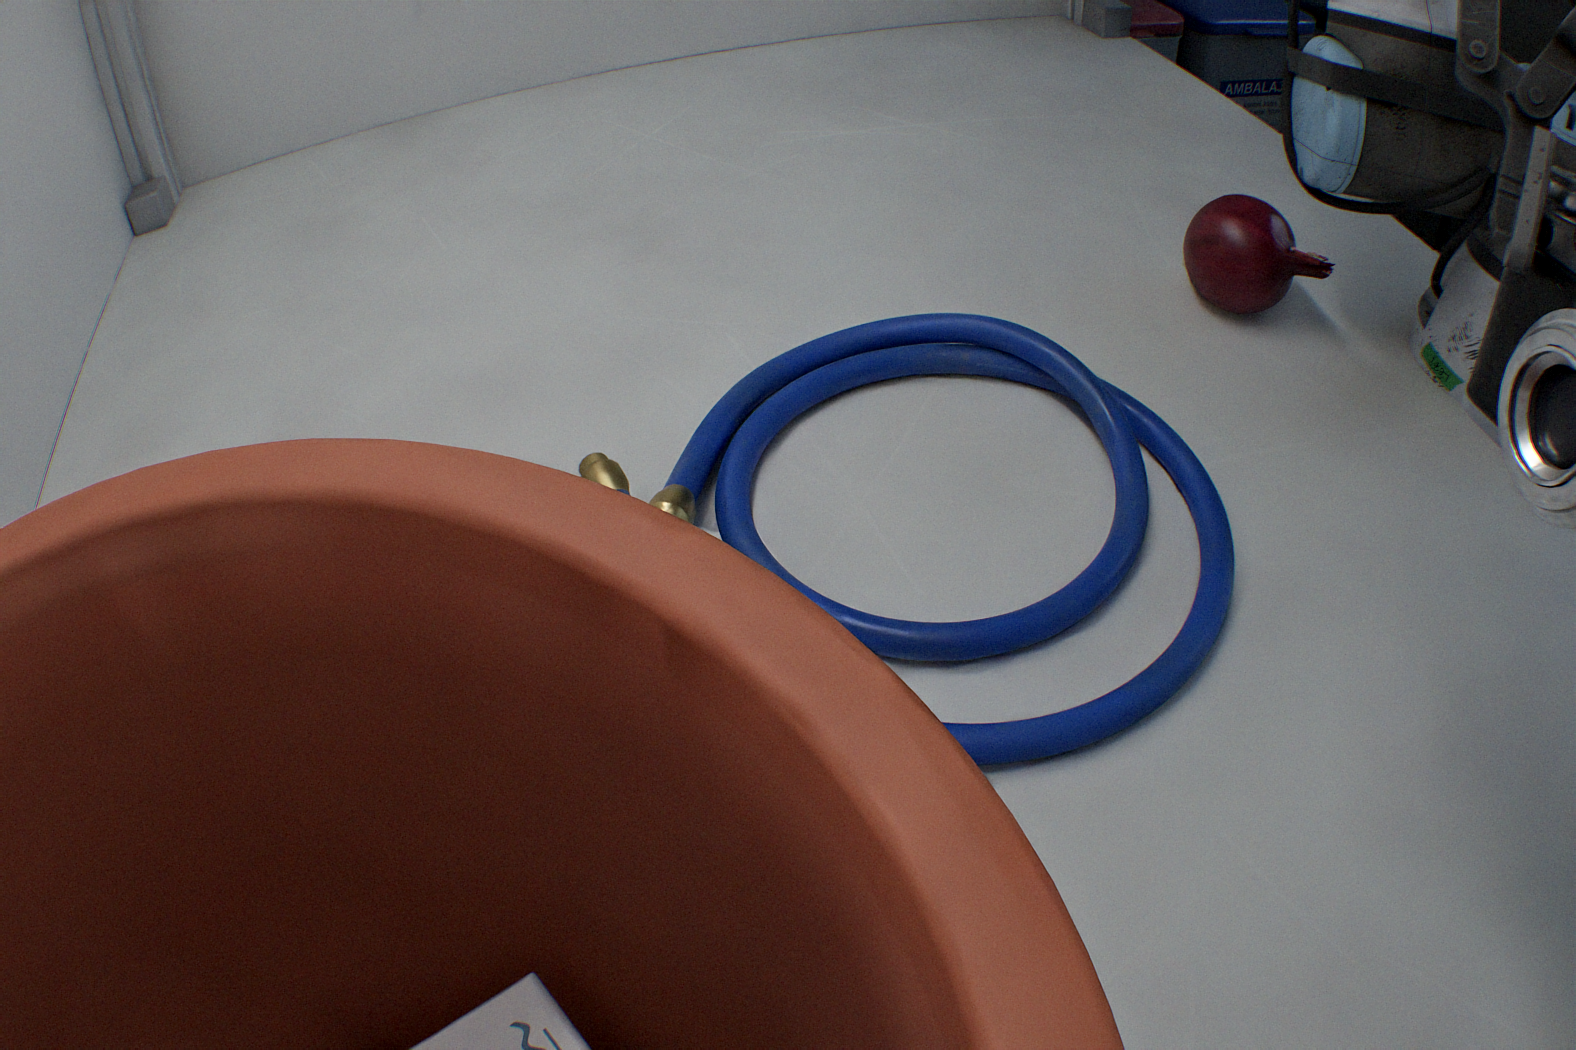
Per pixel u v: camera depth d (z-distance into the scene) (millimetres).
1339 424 547
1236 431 545
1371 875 357
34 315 573
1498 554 471
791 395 551
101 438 586
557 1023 265
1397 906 345
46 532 191
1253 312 606
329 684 231
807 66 926
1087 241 686
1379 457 527
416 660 223
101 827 225
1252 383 574
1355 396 565
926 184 746
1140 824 385
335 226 757
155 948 248
